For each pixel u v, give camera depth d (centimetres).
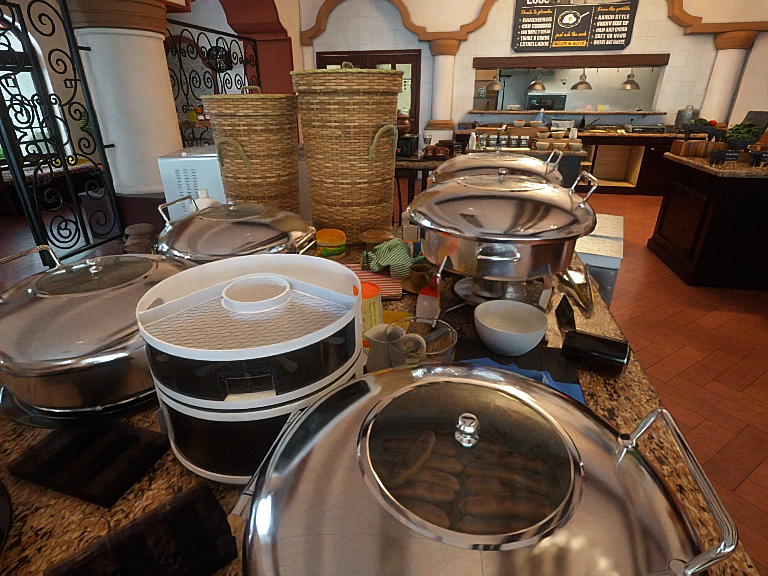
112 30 383.8
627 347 79.3
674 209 384.7
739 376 233.4
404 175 788.7
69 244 445.0
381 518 33.4
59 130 641.6
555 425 42.1
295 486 38.2
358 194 144.5
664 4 607.2
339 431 42.6
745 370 238.4
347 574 30.8
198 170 300.8
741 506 159.7
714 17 593.3
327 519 34.4
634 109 968.8
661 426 69.4
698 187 346.1
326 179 143.6
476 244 86.8
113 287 72.9
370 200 147.1
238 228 110.1
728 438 191.3
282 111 146.5
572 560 30.7
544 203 85.1
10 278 362.1
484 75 1108.7
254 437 54.1
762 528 151.6
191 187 305.0
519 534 31.7
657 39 624.9
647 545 32.8
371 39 708.3
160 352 51.0
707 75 628.9
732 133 368.8
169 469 61.7
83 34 387.6
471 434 38.3
